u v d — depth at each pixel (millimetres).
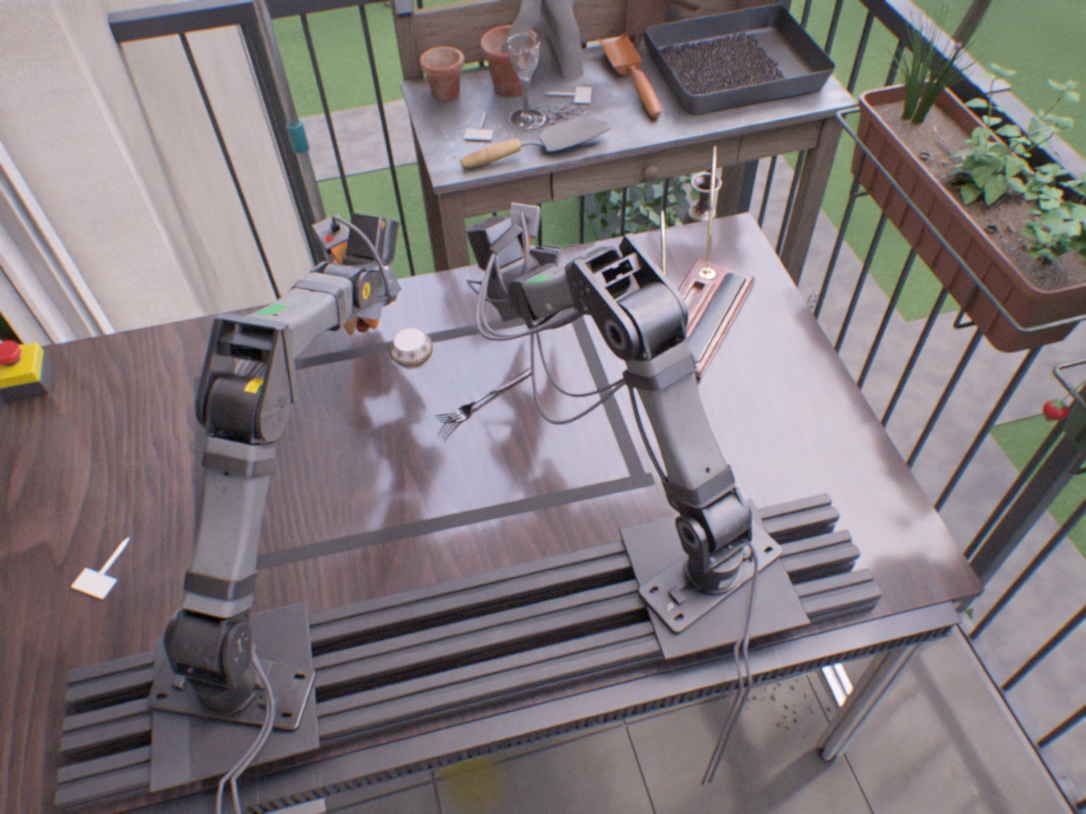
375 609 1137
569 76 1762
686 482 1017
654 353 1025
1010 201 1290
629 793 1732
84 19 1460
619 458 1318
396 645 1104
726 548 1078
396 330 1496
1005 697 1720
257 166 3572
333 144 1936
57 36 1329
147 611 1189
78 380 1450
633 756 1775
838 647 1129
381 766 1057
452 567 1214
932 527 1229
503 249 1207
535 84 1758
